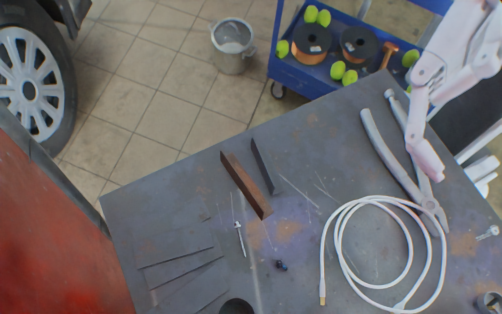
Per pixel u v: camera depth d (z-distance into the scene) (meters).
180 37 1.664
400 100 0.471
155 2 1.743
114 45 1.645
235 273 0.388
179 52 1.632
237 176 0.406
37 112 1.224
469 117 0.601
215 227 0.407
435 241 0.402
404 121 0.444
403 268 0.391
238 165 0.431
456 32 0.207
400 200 0.412
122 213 0.413
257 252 0.397
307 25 1.342
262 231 0.405
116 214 0.412
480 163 0.893
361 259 0.395
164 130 1.482
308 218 0.411
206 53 1.631
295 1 1.751
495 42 0.181
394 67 1.344
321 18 1.362
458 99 0.608
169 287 0.383
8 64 1.062
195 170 0.433
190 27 1.687
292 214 0.413
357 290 0.377
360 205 0.412
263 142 0.444
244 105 1.528
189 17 1.709
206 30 1.680
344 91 0.476
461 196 0.422
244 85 1.567
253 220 0.410
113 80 1.574
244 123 1.495
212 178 0.429
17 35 1.045
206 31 1.678
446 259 0.395
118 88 1.558
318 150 0.444
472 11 0.200
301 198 0.420
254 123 1.497
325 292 0.382
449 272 0.390
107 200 0.418
